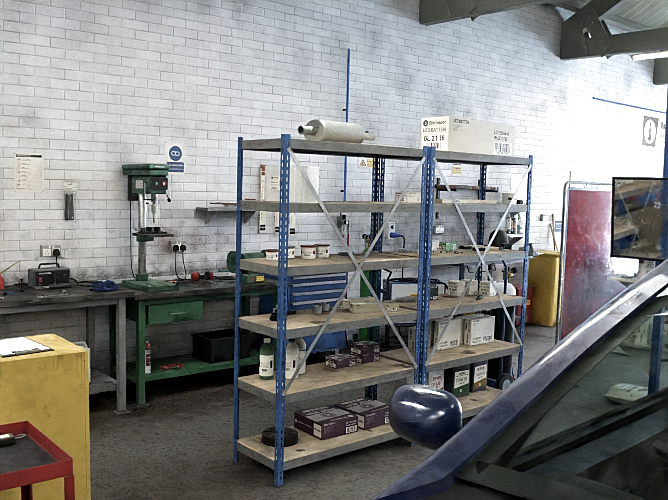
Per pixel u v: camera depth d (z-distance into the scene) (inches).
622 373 261.90
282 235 150.73
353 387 167.70
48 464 79.60
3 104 199.82
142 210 219.82
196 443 180.61
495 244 332.51
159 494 149.96
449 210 184.29
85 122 215.66
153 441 180.91
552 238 383.38
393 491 44.08
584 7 362.39
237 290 165.56
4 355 119.36
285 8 259.27
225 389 229.23
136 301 207.62
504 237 331.85
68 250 215.72
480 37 331.05
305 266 155.35
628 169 431.16
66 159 212.92
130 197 222.00
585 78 391.84
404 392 58.26
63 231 214.23
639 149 438.21
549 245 382.08
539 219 373.96
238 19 247.00
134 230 229.09
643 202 202.65
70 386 123.68
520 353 210.25
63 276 203.55
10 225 204.03
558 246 387.84
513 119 352.36
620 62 415.15
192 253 243.45
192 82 237.80
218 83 244.20
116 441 179.89
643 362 212.81
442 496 43.53
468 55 326.59
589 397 230.15
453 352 199.14
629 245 207.28
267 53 255.98
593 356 48.51
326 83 274.55
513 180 356.33
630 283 215.18
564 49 371.76
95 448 174.55
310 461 161.06
